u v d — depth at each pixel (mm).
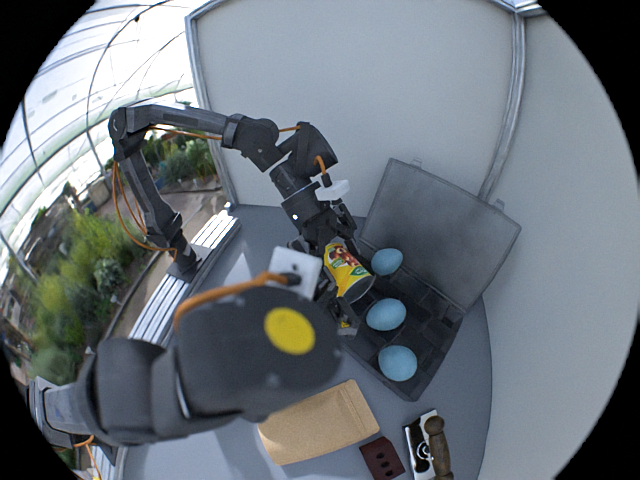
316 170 266
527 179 215
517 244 261
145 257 1651
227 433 217
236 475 151
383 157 451
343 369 313
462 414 200
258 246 552
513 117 202
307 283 130
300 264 133
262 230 602
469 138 320
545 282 161
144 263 1586
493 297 325
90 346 749
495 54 121
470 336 313
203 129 208
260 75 347
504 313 268
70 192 1941
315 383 60
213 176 2880
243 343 59
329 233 322
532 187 202
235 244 565
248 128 212
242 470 162
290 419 232
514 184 265
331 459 189
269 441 197
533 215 207
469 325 332
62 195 1896
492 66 151
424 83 272
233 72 341
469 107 264
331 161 255
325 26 223
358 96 349
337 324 190
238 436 216
